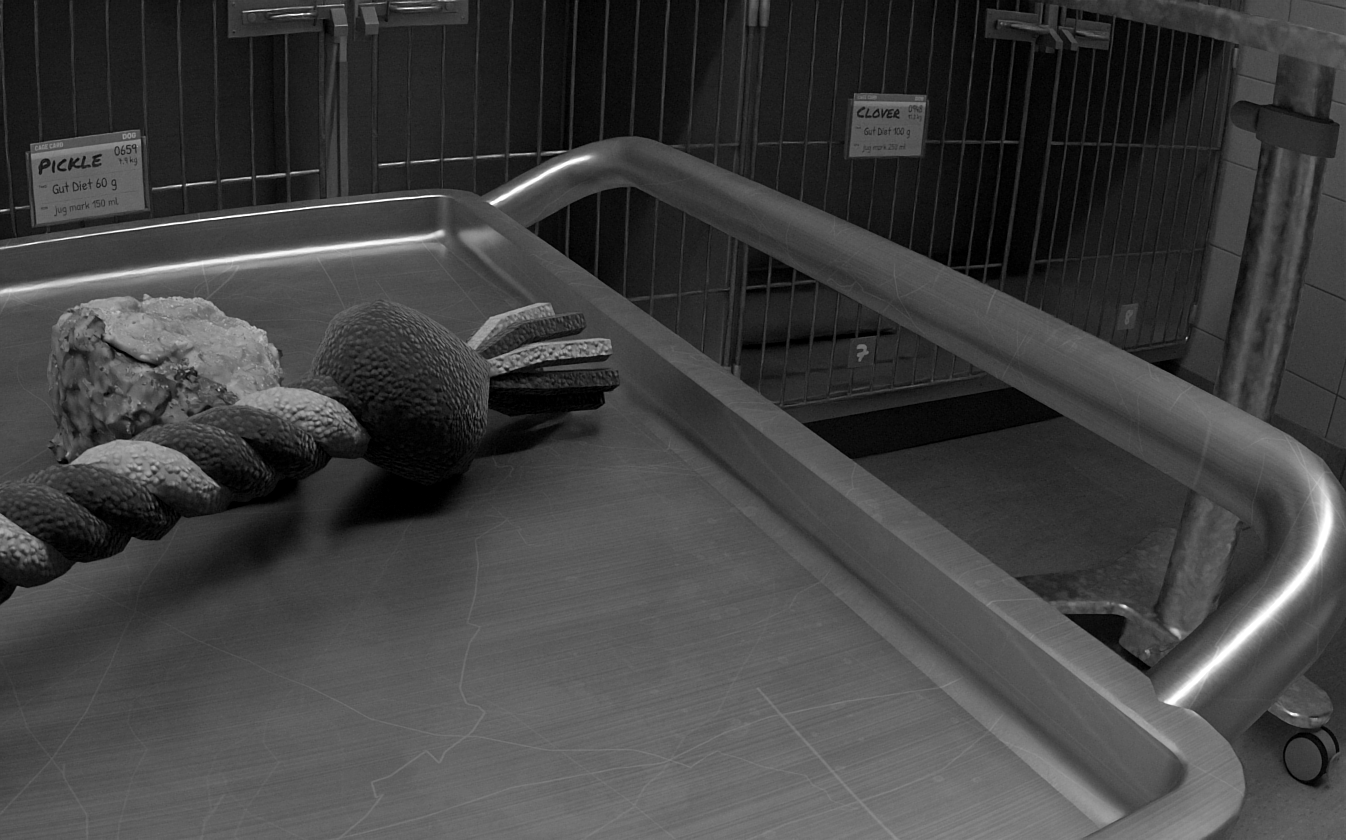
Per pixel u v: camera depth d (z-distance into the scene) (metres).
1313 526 0.202
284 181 1.976
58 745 0.183
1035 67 2.728
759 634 0.237
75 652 0.209
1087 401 0.265
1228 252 2.350
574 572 0.255
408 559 0.255
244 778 0.183
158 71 1.891
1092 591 1.593
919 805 0.190
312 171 1.440
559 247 2.434
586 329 0.372
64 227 1.915
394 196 0.483
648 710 0.212
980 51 2.743
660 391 0.330
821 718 0.212
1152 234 2.493
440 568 0.252
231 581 0.240
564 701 0.212
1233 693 0.185
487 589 0.246
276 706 0.203
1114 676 0.193
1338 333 2.115
